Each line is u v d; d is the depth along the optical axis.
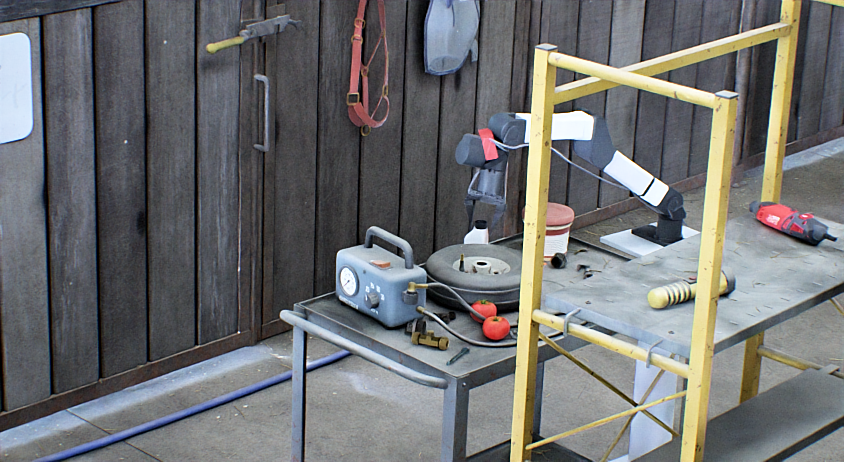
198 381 5.732
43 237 5.223
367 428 5.487
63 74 5.126
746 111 7.522
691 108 7.362
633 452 5.053
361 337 4.222
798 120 7.826
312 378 5.782
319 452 5.339
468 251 4.526
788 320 6.337
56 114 5.144
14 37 4.971
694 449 3.721
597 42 6.840
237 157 5.658
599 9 6.797
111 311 5.470
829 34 7.826
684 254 4.174
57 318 5.336
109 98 5.259
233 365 5.846
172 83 5.406
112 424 5.449
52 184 5.198
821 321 6.340
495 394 5.728
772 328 6.270
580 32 6.755
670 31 7.131
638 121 7.144
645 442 5.019
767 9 7.442
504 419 5.575
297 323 4.232
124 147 5.343
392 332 4.265
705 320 3.631
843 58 7.940
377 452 5.353
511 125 4.522
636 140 7.169
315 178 6.002
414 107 6.241
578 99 6.850
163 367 5.665
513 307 4.387
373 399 5.664
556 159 6.847
